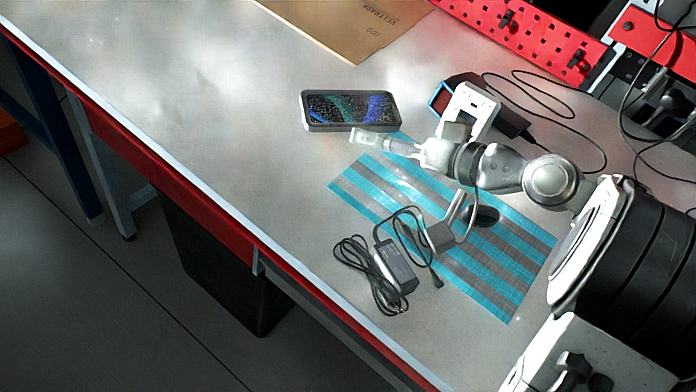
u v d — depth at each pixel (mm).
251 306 1312
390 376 799
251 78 890
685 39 889
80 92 858
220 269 1283
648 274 182
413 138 877
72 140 1337
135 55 867
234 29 966
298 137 824
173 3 977
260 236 716
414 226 756
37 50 852
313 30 1005
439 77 1002
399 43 1047
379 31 1049
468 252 746
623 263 185
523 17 1049
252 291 1216
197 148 768
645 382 187
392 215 748
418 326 657
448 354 642
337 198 762
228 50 924
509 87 1028
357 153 828
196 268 1449
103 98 793
